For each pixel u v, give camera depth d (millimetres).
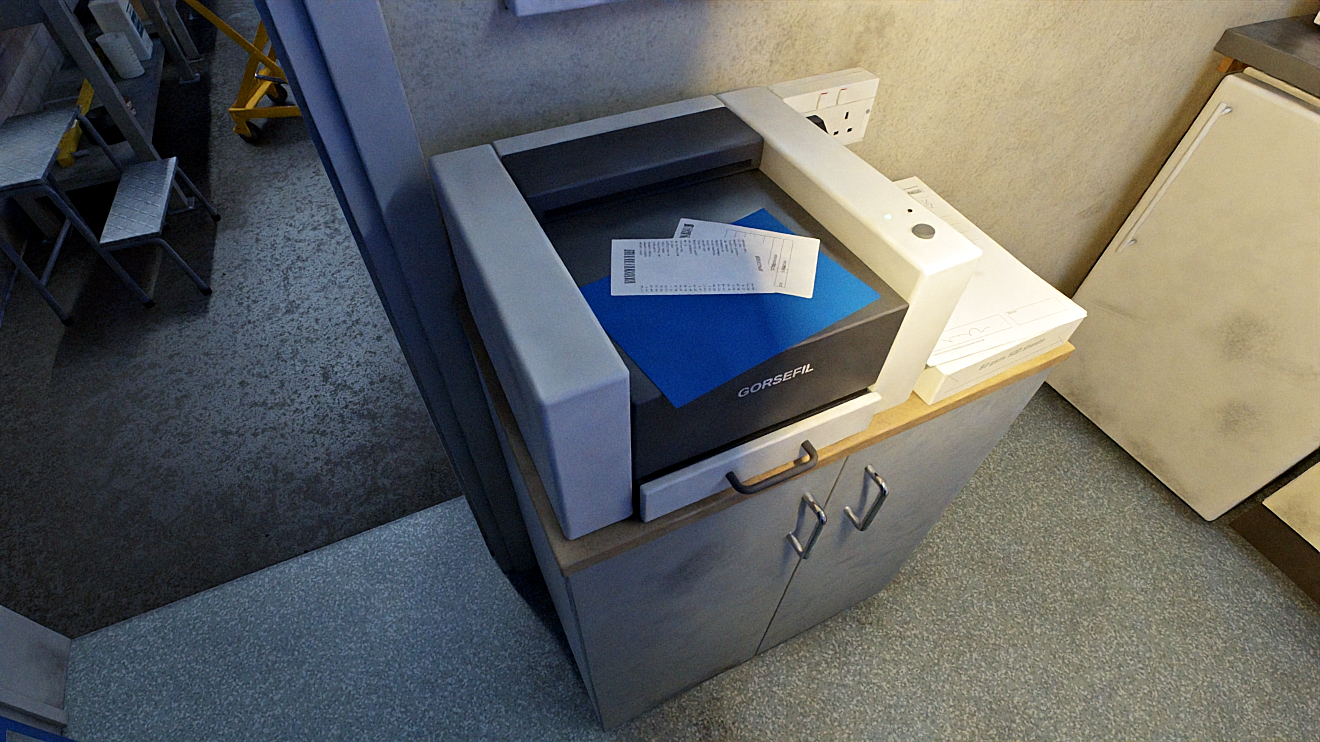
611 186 573
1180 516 1436
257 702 1175
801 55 741
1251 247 1140
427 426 1613
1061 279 1522
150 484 1494
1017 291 680
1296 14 1139
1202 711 1159
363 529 1418
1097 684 1195
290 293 1959
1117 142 1185
